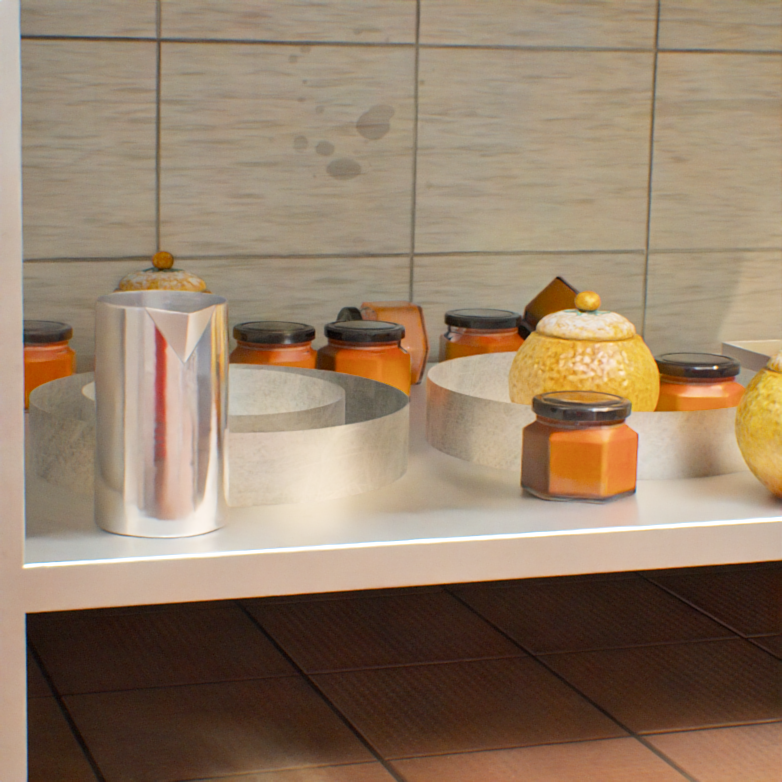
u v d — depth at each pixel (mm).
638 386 1510
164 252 1735
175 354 1244
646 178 2020
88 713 1533
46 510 1328
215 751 1460
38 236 1836
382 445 1411
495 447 1486
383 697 1585
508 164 1970
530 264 1996
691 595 1892
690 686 1629
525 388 1520
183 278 1722
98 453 1276
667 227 2037
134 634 1732
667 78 2008
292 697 1580
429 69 1927
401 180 1938
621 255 2027
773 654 1723
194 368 1251
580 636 1756
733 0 2016
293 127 1894
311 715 1540
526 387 1519
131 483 1259
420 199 1948
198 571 1230
